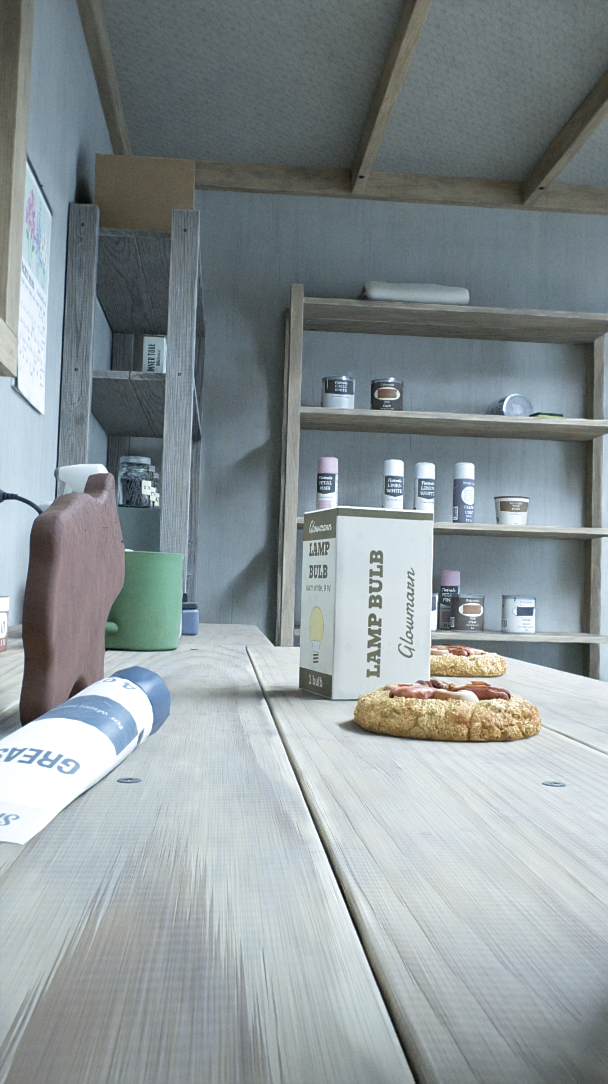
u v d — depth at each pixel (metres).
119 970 0.164
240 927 0.187
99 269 2.533
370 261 3.337
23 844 0.241
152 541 2.287
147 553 0.928
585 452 3.367
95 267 2.248
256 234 3.309
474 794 0.317
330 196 3.325
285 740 0.422
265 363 3.291
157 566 0.933
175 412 2.238
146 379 2.274
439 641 3.294
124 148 3.006
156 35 2.530
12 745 0.297
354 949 0.177
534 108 2.852
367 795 0.311
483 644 3.306
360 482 3.298
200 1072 0.130
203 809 0.284
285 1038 0.141
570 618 3.335
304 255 3.319
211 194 3.303
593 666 3.264
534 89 2.743
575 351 3.381
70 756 0.293
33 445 1.940
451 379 3.341
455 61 2.611
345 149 3.160
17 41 1.521
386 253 3.343
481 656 0.767
